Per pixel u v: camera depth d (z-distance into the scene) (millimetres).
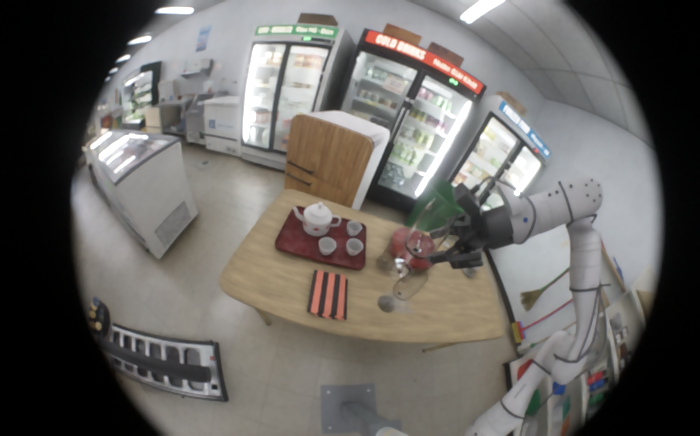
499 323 673
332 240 675
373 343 1090
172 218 840
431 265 761
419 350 1128
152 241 629
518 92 1539
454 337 566
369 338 491
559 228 1277
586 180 112
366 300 592
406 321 574
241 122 1652
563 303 938
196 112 1530
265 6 876
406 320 577
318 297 526
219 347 654
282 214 744
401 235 824
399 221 2312
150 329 376
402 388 861
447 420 653
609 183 535
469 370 1036
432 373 987
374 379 881
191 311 697
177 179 812
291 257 611
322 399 677
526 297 1395
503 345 1292
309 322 467
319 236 727
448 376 978
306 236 702
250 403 484
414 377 943
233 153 2035
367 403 725
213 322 746
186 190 955
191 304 728
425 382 920
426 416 688
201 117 1584
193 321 661
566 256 1094
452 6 763
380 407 722
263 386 612
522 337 1185
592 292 94
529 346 1058
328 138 877
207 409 284
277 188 1949
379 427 336
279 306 466
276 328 936
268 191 1855
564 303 925
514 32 614
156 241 675
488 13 575
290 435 412
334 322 495
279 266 565
